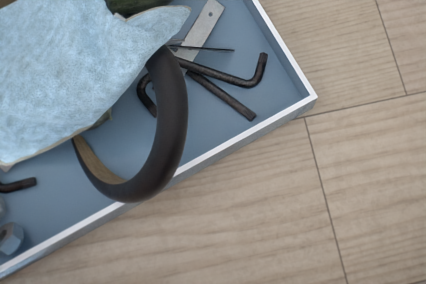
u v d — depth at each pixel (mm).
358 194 669
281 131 695
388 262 644
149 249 646
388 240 652
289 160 682
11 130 601
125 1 694
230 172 677
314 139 692
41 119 600
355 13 751
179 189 669
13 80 594
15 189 655
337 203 666
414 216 661
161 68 567
